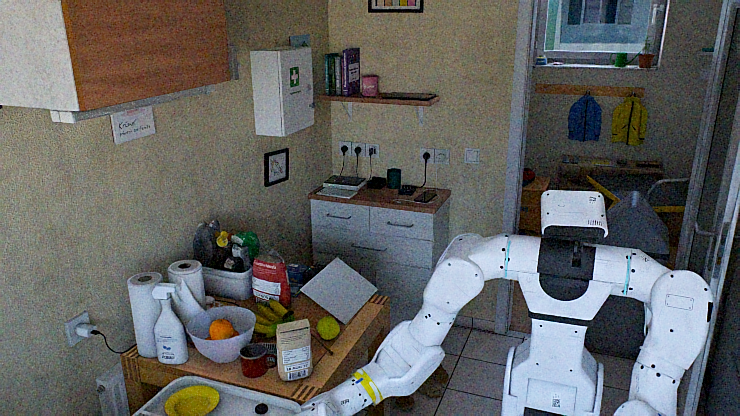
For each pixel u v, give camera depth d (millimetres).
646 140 4852
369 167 3445
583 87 4880
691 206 2811
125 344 2072
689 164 4793
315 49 3152
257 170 2749
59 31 1349
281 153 2917
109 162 1907
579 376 1341
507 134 3096
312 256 3416
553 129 5089
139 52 1536
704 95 4602
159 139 2111
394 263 3188
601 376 1356
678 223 4613
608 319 3202
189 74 1730
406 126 3284
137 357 1936
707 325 1131
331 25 3256
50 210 1720
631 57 4838
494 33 2962
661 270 1188
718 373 2476
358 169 3475
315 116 3243
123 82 1497
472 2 2953
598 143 4993
